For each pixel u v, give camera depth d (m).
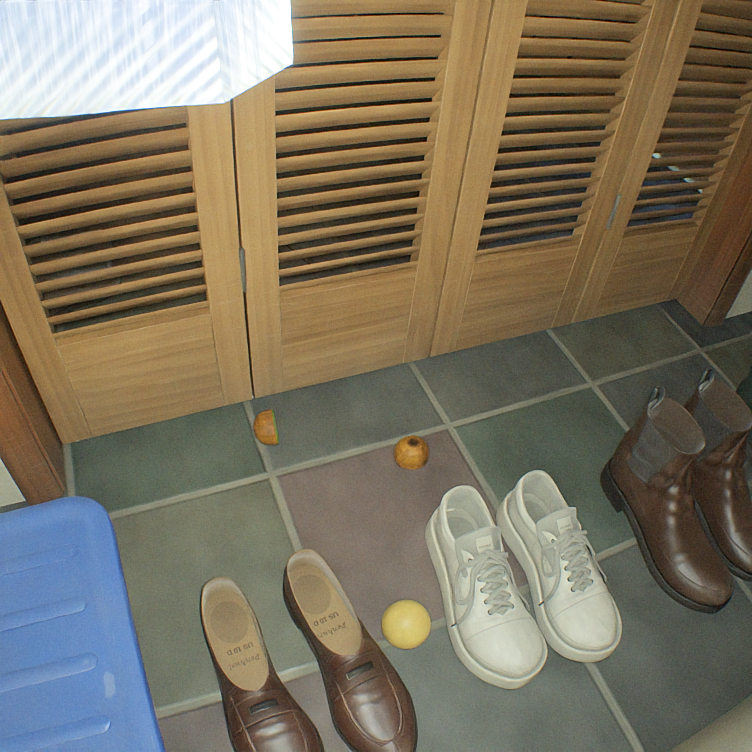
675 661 0.771
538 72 0.807
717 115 0.965
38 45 0.057
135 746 0.491
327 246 0.871
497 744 0.691
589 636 0.741
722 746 0.408
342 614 0.775
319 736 0.679
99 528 0.641
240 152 0.716
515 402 1.088
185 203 0.750
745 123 1.000
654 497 0.862
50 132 0.608
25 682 0.517
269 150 0.729
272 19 0.067
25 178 1.520
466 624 0.757
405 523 0.906
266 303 0.897
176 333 0.872
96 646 0.555
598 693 0.740
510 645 0.725
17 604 0.573
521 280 1.076
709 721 0.709
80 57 0.060
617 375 1.156
